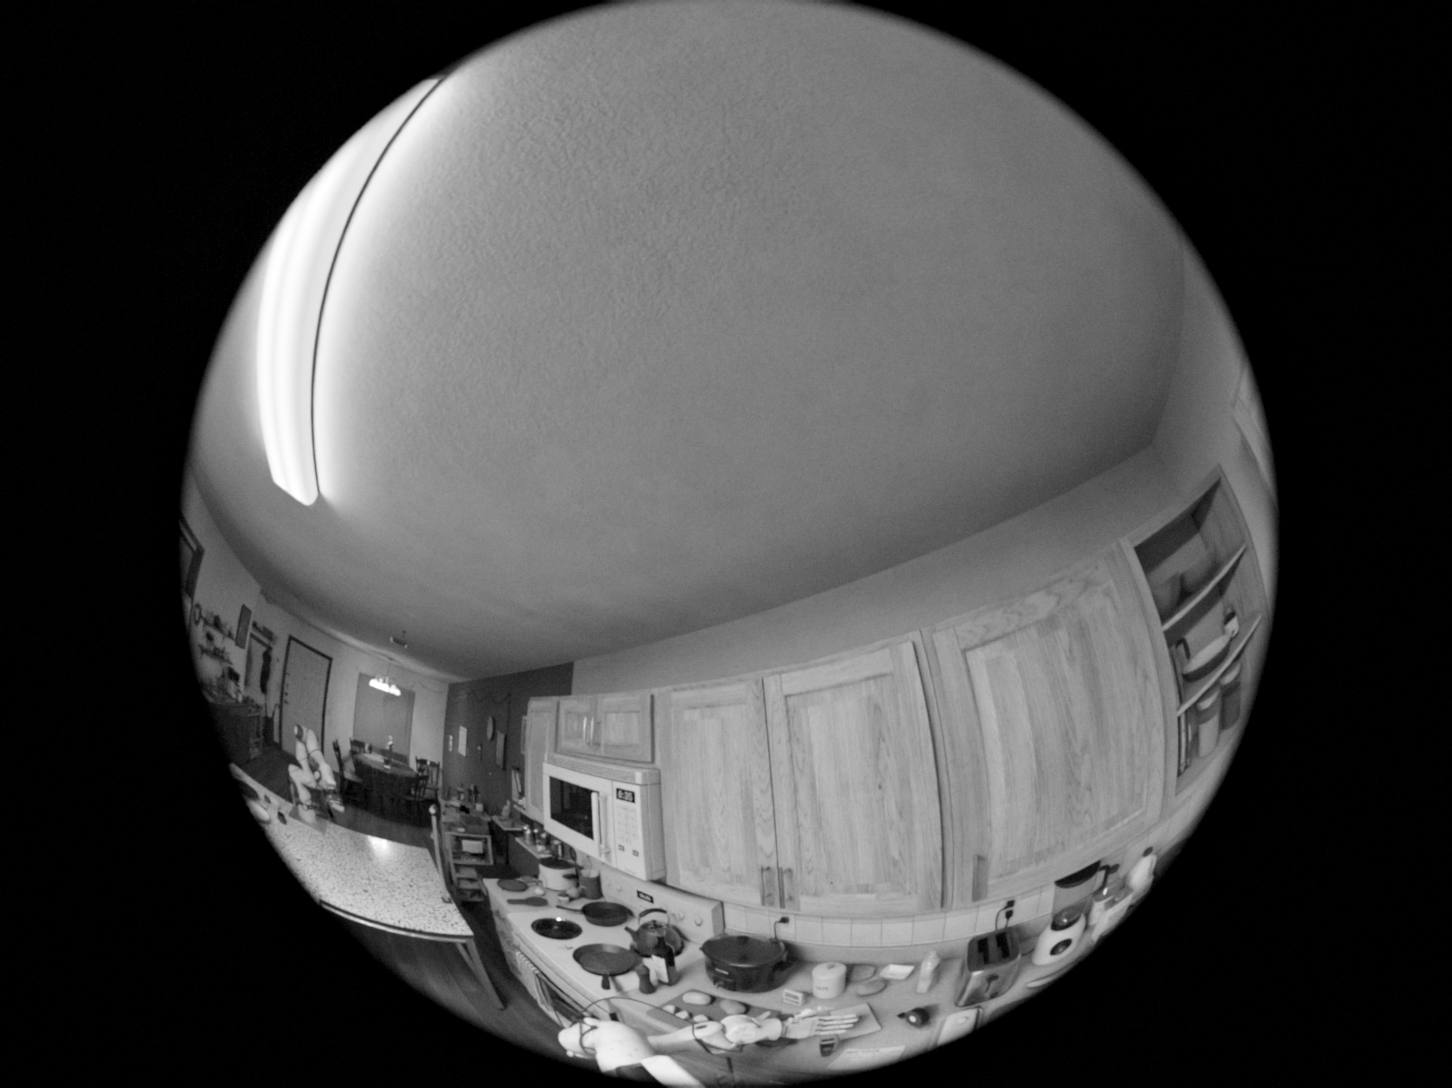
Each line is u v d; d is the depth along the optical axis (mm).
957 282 337
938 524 906
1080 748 340
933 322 404
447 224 201
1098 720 337
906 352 457
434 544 823
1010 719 487
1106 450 597
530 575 1018
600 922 742
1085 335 334
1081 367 400
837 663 800
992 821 396
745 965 431
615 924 762
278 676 1417
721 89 130
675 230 301
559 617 1358
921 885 394
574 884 1069
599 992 271
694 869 714
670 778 921
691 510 788
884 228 289
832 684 783
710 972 440
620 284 356
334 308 190
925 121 127
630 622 1424
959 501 812
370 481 553
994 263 291
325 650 2570
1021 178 142
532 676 2412
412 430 476
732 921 761
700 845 748
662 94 130
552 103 104
